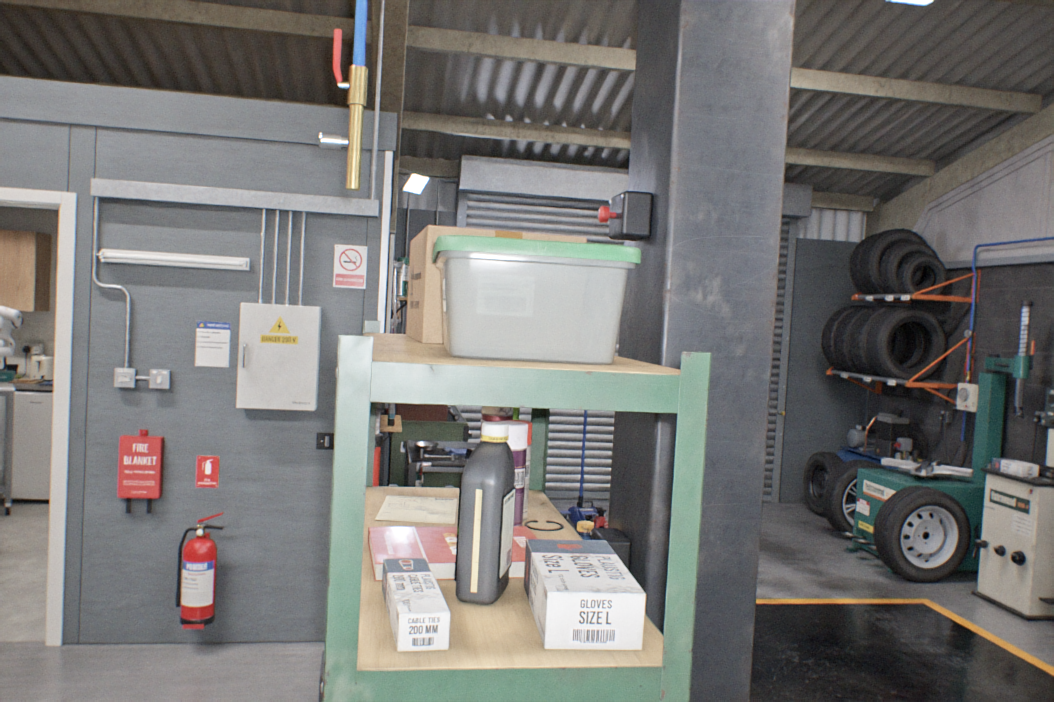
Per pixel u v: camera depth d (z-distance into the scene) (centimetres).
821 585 541.2
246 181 390.4
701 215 158.2
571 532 155.6
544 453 191.5
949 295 688.1
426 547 131.4
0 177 373.3
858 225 807.1
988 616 498.6
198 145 386.2
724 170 158.5
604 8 509.1
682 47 156.1
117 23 539.2
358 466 90.7
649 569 160.1
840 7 509.5
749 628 163.9
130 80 613.1
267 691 352.1
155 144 383.2
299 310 385.9
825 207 791.3
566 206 746.0
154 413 388.8
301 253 391.3
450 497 179.1
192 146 385.8
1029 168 609.0
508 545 119.3
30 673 356.6
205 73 599.8
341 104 639.5
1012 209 623.7
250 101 387.4
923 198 724.8
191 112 383.5
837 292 796.9
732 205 159.1
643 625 101.7
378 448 261.9
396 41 483.6
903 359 722.0
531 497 183.5
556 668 95.6
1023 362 564.1
